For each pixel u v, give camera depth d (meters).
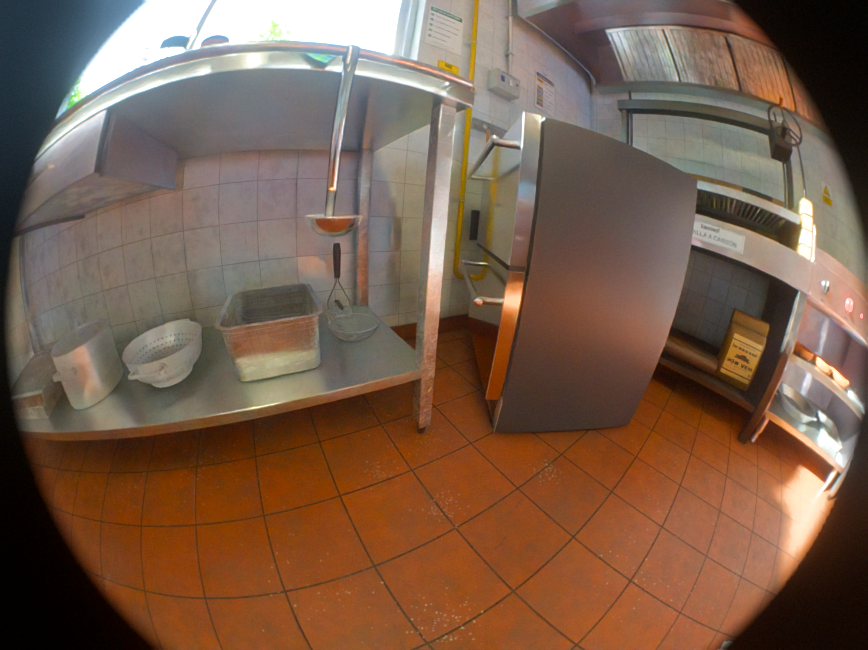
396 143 0.961
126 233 0.469
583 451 0.705
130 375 0.310
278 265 0.895
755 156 0.582
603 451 0.696
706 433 0.682
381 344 0.781
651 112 0.912
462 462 0.676
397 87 0.369
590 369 0.689
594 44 1.153
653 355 0.673
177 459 0.461
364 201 0.919
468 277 0.823
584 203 0.526
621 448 0.699
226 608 0.175
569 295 0.609
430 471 0.640
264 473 0.538
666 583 0.238
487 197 0.907
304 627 0.212
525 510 0.528
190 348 0.466
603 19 0.778
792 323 0.373
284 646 0.154
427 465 0.659
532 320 0.635
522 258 0.578
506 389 0.712
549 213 0.539
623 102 0.999
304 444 0.665
